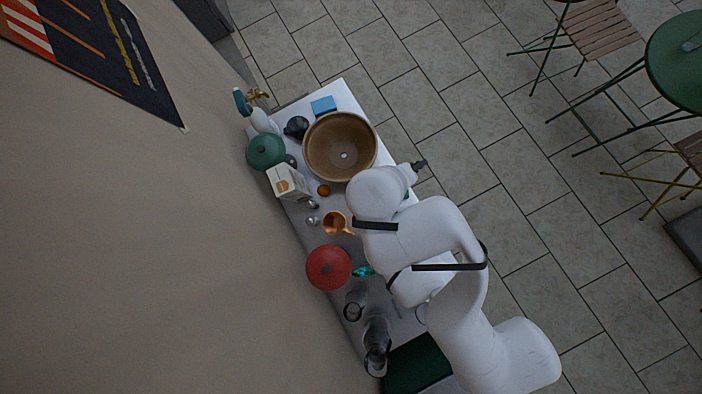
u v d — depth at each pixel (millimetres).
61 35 388
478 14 2027
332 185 966
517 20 1991
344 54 2069
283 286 627
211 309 377
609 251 1657
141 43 610
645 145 1749
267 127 888
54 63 351
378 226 294
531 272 1676
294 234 921
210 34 2118
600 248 1664
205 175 565
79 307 234
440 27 2037
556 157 1788
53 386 194
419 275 549
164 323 300
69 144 309
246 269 517
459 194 1801
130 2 681
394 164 959
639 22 1903
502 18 2005
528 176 1781
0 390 171
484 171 1813
